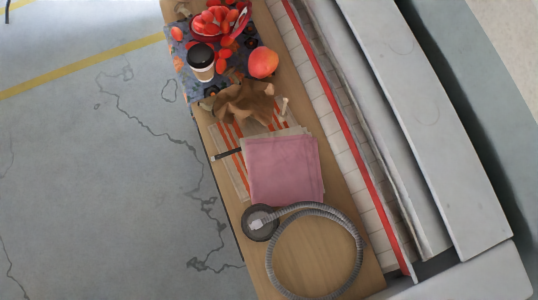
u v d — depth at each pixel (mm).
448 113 810
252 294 1684
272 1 1011
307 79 946
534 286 784
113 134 1893
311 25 973
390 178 809
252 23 996
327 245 838
